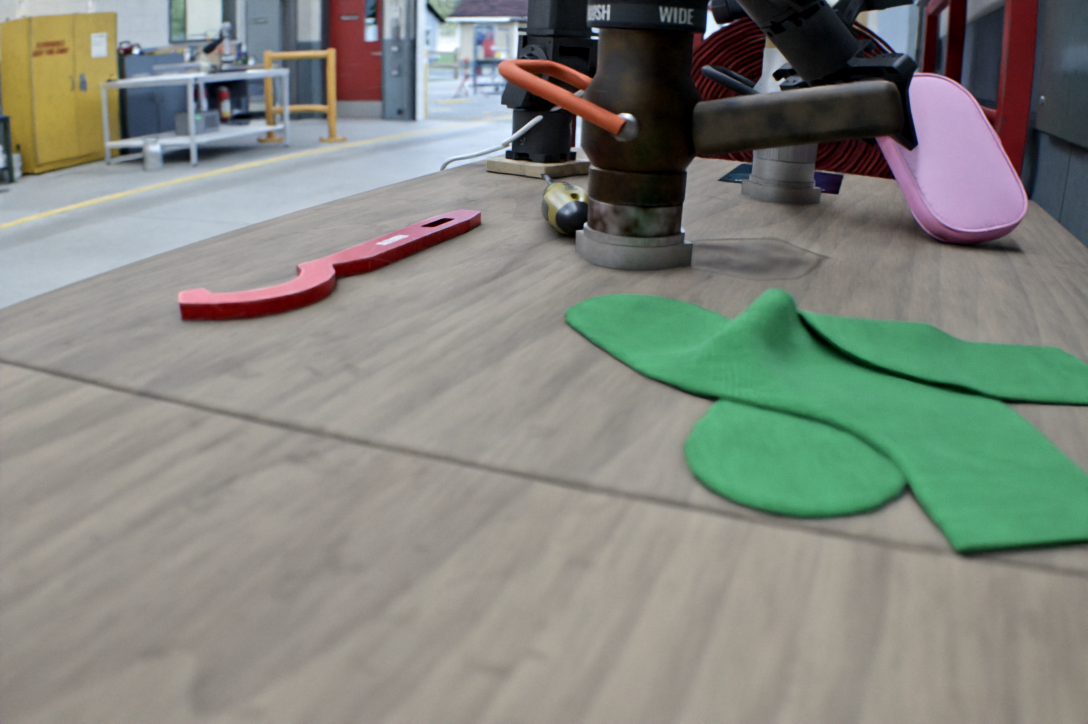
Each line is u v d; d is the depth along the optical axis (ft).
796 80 2.215
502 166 2.879
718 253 1.869
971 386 1.104
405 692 0.585
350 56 36.375
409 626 0.657
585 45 2.651
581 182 2.757
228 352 1.216
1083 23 2.143
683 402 1.088
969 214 2.064
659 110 1.548
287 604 0.675
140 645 0.611
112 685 0.564
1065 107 2.425
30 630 0.611
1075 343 1.379
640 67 1.537
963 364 1.216
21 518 0.767
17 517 0.768
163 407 1.029
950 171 2.093
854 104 1.462
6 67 21.598
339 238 1.917
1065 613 0.660
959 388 1.128
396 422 1.010
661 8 1.463
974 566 0.738
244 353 1.214
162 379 1.114
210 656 0.607
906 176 2.123
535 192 2.545
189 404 1.050
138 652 0.603
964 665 0.607
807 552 0.766
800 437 0.973
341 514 0.812
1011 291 1.694
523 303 1.470
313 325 1.337
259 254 1.771
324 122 35.605
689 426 1.020
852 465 0.908
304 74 36.301
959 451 0.941
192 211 16.451
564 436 0.987
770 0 1.893
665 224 1.682
